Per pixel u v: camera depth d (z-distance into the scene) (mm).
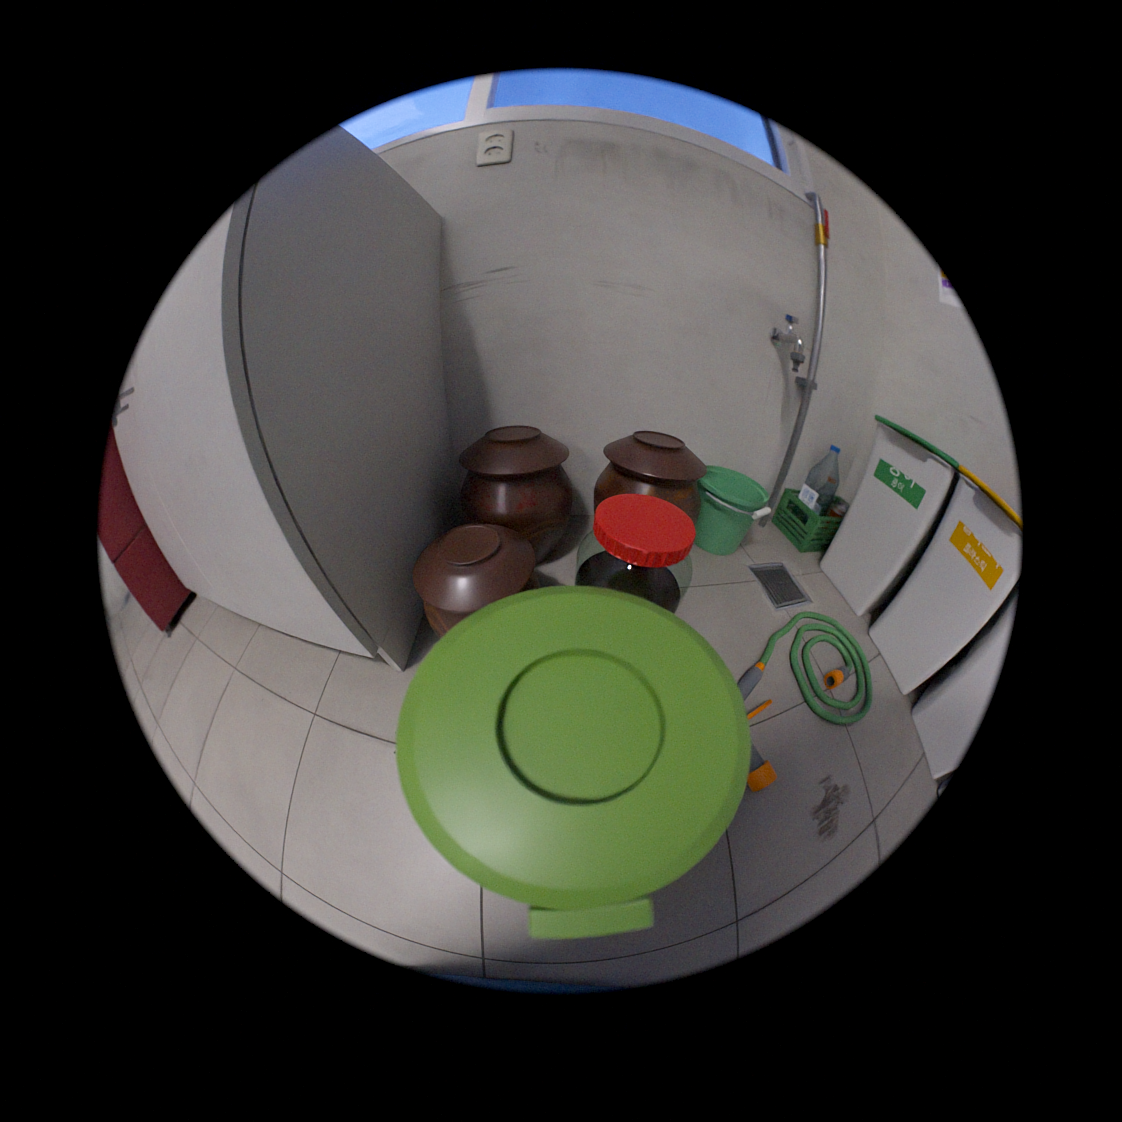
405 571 381
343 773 186
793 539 621
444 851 58
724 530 535
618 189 232
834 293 274
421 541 442
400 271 230
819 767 171
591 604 189
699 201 223
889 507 297
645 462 414
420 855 127
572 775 102
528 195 246
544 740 118
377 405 279
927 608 174
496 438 433
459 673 140
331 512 216
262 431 115
